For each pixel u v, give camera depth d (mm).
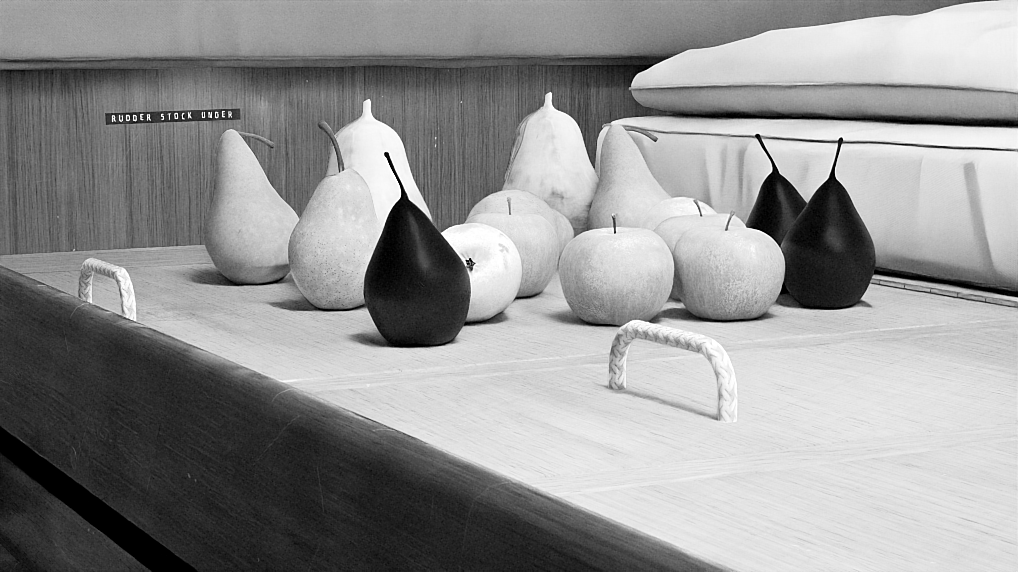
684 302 1356
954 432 955
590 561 476
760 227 1482
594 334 1289
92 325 871
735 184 1790
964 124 1643
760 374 1131
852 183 1635
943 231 1536
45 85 1814
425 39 1946
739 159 1782
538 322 1346
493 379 1118
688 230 1357
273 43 1874
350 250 1385
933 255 1549
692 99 1930
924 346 1235
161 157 1872
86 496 893
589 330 1307
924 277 1585
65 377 914
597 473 866
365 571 602
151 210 1873
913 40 1679
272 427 668
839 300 1401
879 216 1603
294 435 650
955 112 1620
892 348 1228
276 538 671
